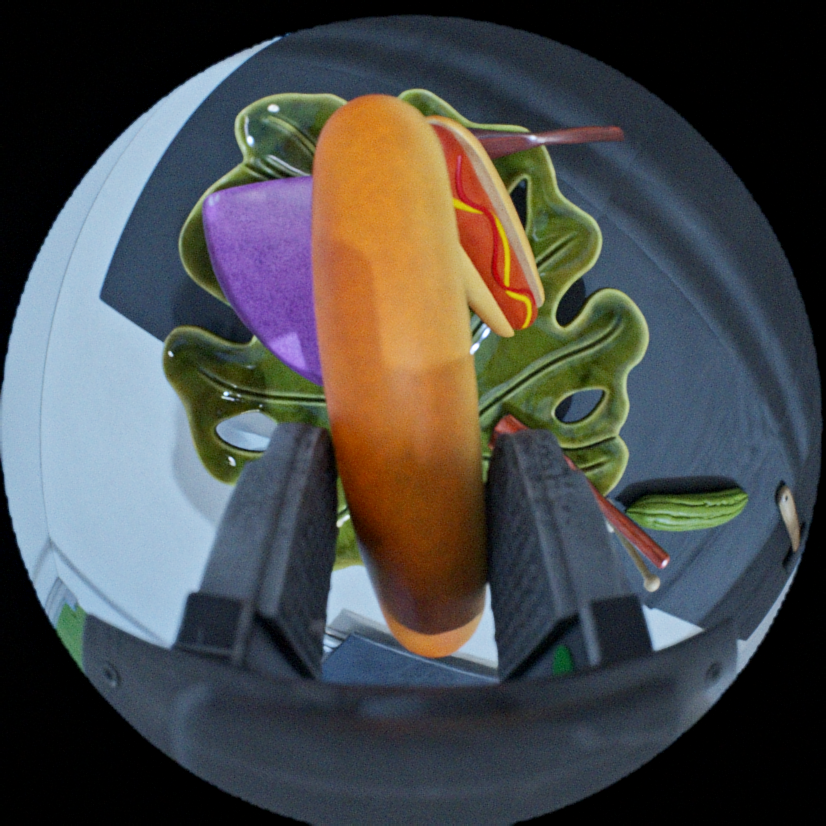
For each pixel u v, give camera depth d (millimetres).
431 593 81
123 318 259
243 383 247
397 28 164
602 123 199
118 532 342
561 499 64
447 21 154
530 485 68
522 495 70
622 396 225
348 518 275
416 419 71
